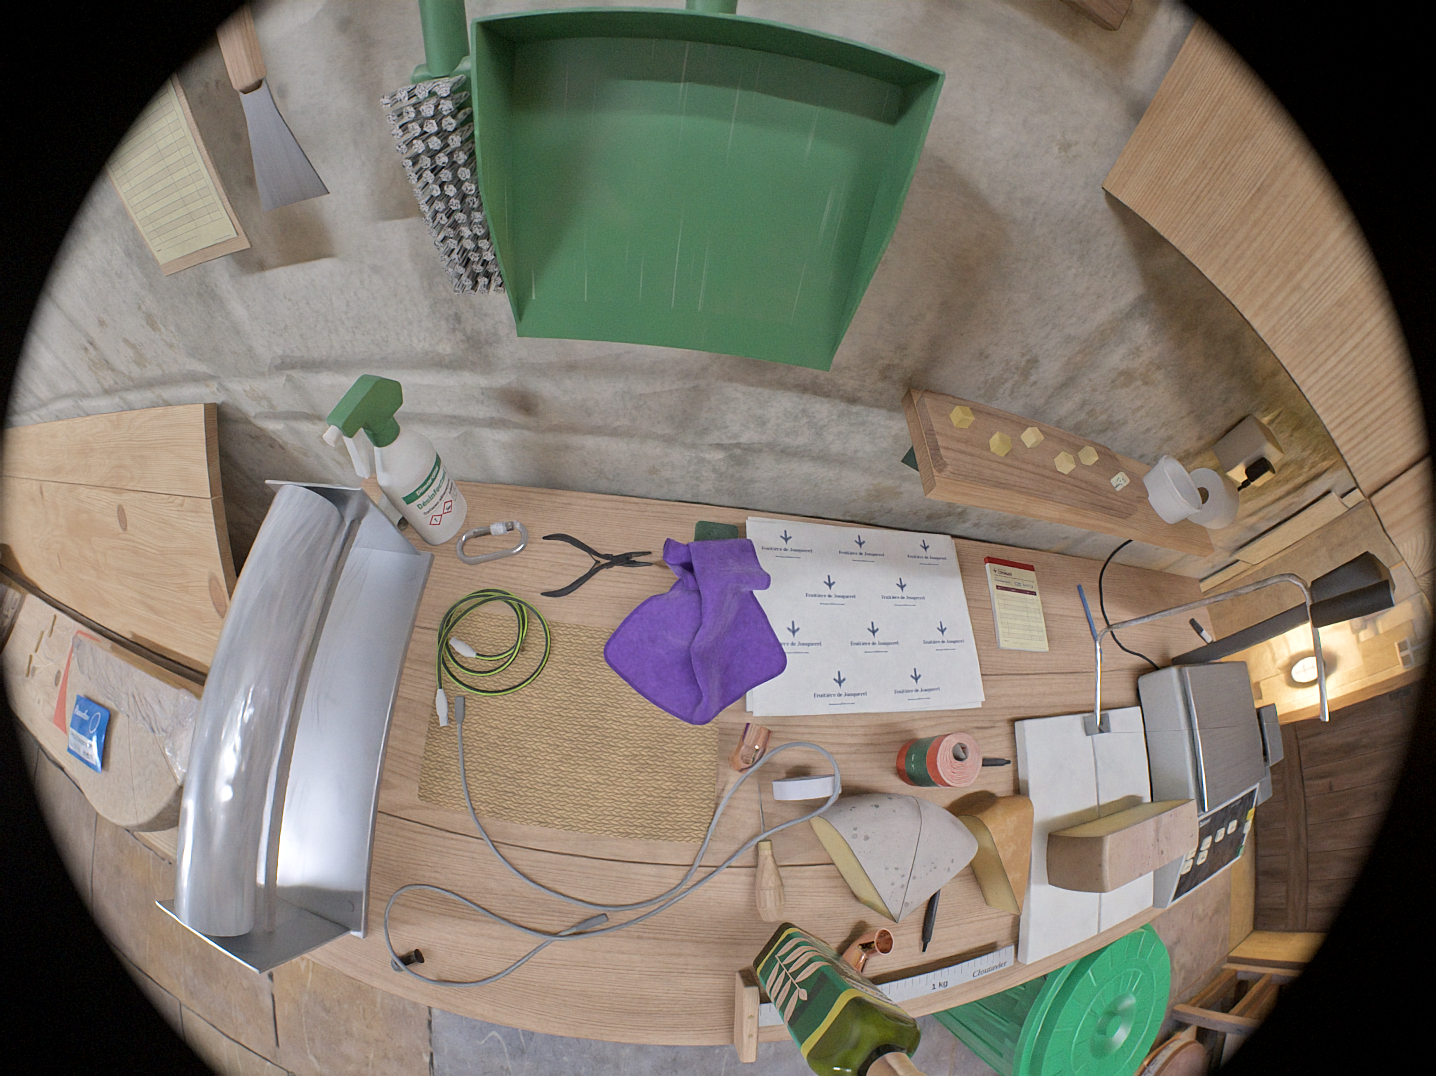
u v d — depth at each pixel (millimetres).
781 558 565
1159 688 505
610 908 370
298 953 207
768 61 156
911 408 417
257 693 271
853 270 248
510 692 456
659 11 111
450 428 524
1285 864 901
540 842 396
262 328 337
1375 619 660
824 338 285
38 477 339
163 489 419
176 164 117
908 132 163
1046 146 192
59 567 418
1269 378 281
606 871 392
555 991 319
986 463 368
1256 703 1269
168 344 311
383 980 281
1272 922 803
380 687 426
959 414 373
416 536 528
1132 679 573
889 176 191
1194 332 278
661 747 459
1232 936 896
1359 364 60
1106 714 485
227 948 156
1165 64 99
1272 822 1095
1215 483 377
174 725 375
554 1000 314
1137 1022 400
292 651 321
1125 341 319
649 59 156
